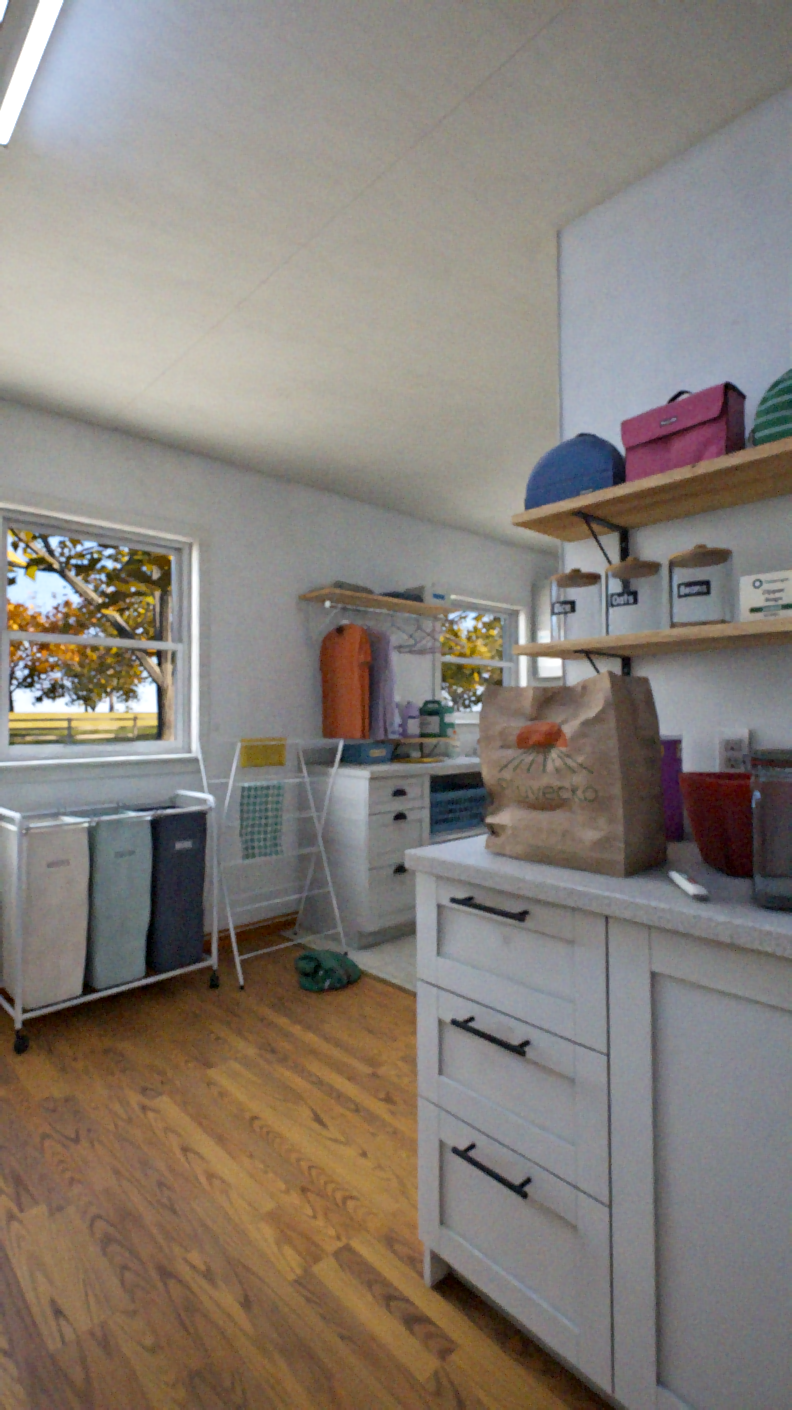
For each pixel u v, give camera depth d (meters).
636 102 1.452
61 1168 1.736
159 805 3.199
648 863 1.183
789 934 0.844
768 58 1.357
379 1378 1.181
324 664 3.763
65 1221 1.553
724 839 1.110
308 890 3.670
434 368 2.559
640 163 1.613
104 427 3.063
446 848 1.381
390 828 3.426
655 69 1.378
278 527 3.703
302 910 3.713
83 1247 1.476
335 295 2.112
